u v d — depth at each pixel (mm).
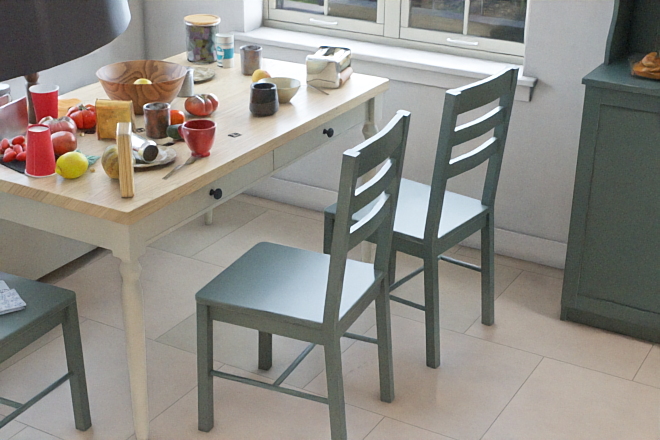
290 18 4656
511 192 4240
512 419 3262
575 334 3752
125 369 3497
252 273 3136
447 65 4167
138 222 2845
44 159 2971
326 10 4559
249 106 3529
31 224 3036
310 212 4729
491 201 3630
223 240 4442
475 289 4061
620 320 3739
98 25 421
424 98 4288
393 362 3561
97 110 3242
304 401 3338
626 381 3471
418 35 4374
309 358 3577
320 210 4732
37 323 2877
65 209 2942
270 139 3312
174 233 4501
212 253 4324
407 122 2964
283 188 4793
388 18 4411
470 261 4288
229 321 3004
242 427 3204
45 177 2987
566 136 4039
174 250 4346
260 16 4698
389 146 2844
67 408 3284
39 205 2990
